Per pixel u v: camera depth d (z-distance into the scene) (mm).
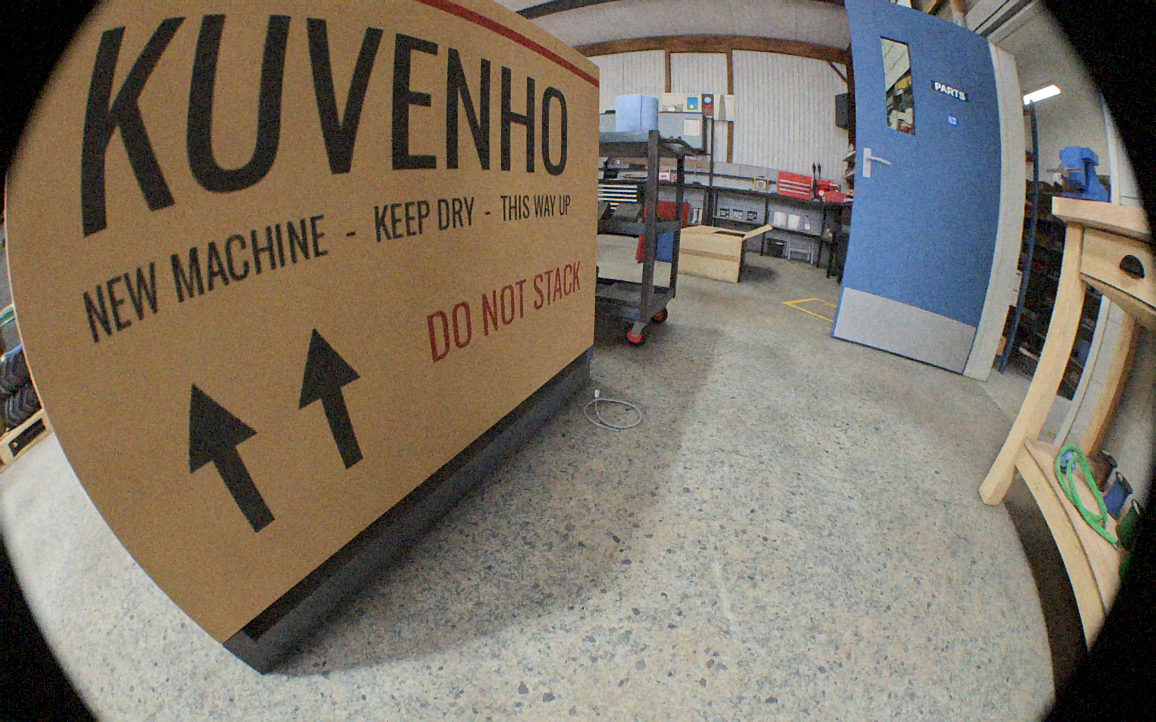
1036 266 1380
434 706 341
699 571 583
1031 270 1478
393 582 539
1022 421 438
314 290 373
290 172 297
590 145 904
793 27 3147
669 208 3468
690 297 2303
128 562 310
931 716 163
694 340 1619
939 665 242
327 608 435
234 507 296
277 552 351
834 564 539
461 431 697
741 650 422
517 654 442
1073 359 850
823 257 4611
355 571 496
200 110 168
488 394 757
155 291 189
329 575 451
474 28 442
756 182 4510
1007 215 833
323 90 289
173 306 212
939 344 1335
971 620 278
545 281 865
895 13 730
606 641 467
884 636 357
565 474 843
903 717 196
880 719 217
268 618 341
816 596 484
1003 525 431
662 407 1111
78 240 88
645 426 1021
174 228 193
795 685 338
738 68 4165
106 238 121
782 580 535
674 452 913
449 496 712
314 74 268
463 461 755
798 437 942
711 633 462
